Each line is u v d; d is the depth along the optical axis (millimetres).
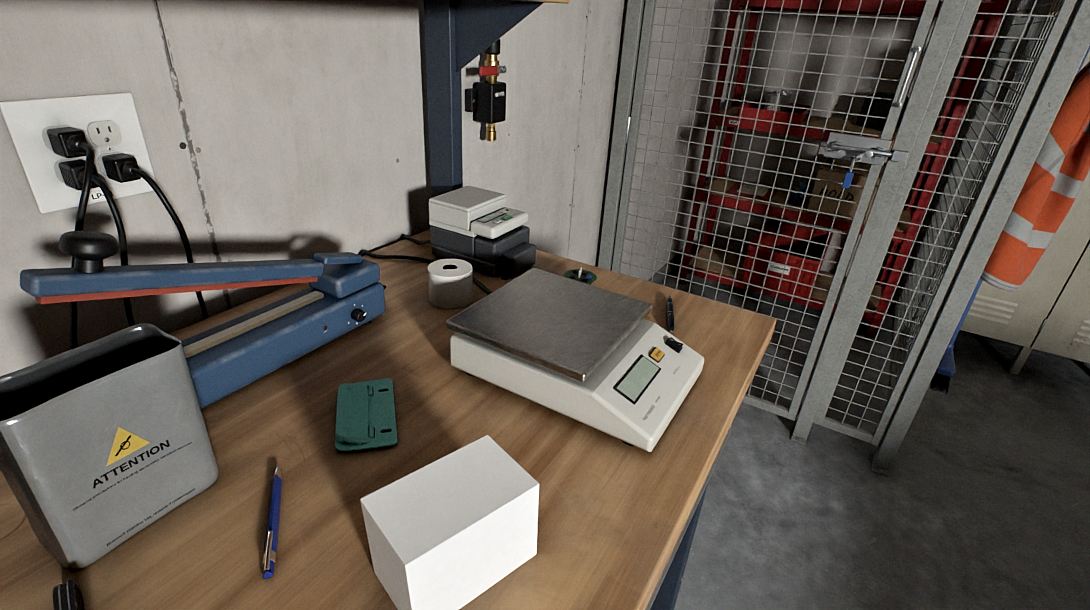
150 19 703
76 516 457
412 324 874
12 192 637
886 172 1576
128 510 496
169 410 502
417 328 864
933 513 1745
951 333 1639
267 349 711
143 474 499
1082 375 2520
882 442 1873
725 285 3188
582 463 622
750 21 2882
